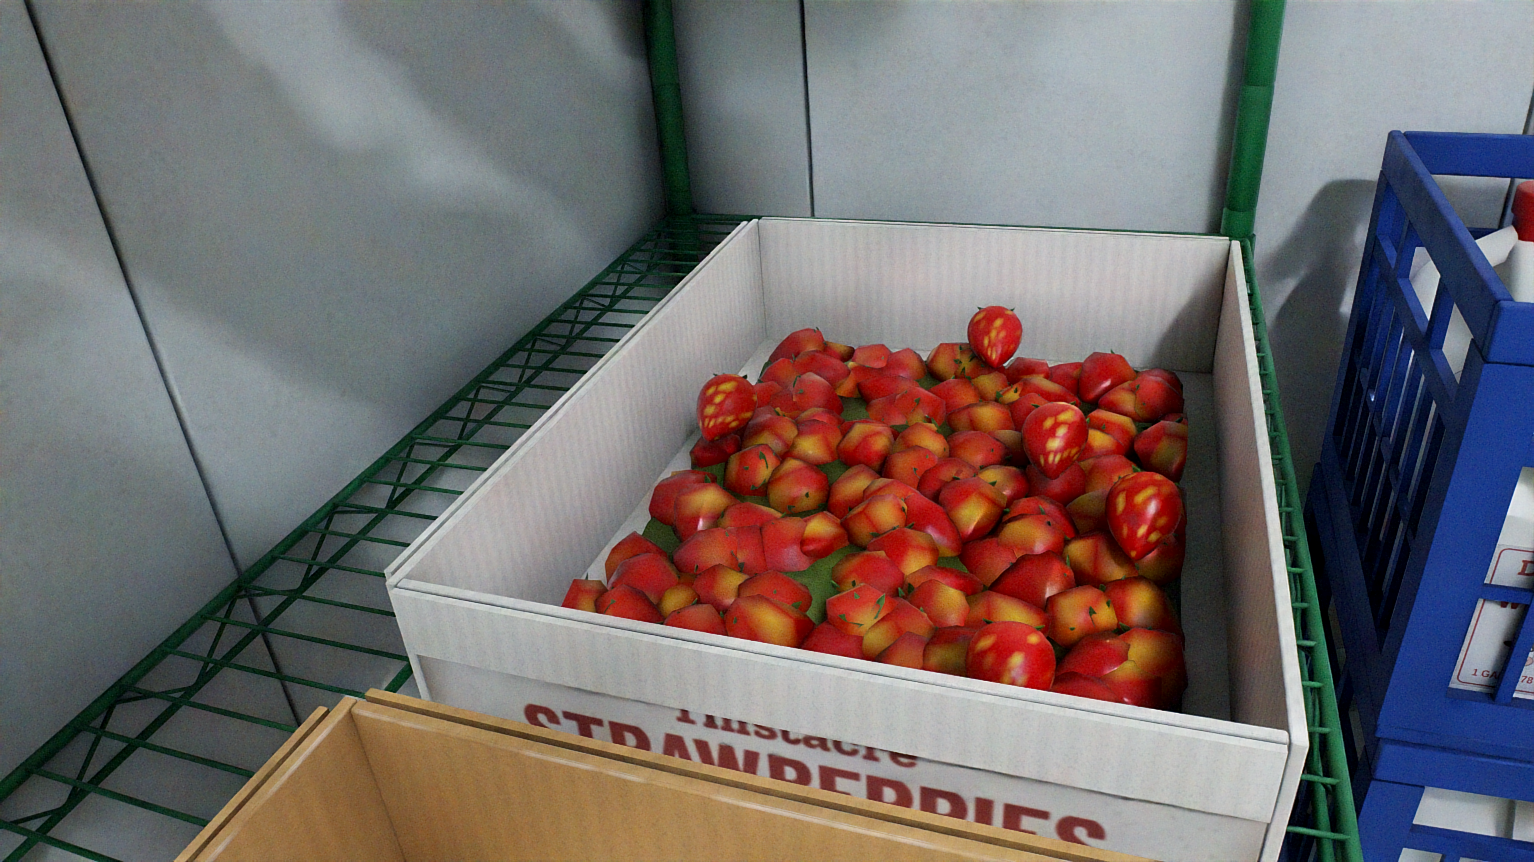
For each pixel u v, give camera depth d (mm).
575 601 454
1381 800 632
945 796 333
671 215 1011
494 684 382
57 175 442
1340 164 835
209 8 508
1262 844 302
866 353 655
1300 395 937
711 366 643
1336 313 892
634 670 345
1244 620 392
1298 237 872
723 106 980
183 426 523
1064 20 850
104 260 468
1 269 423
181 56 496
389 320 664
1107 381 606
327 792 285
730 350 671
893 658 417
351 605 512
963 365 632
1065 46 859
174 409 519
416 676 395
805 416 595
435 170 693
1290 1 791
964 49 886
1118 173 895
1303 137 834
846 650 428
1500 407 502
